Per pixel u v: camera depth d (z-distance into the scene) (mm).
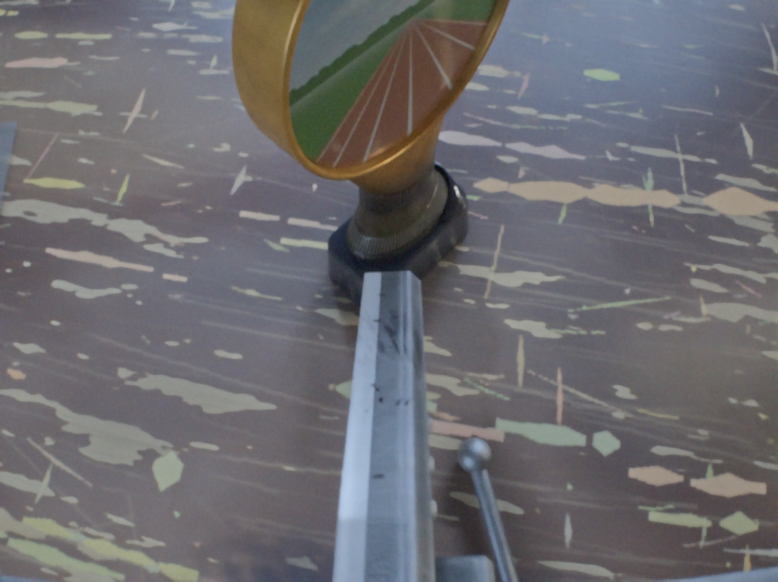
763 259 208
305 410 191
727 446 181
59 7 279
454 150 230
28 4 283
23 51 267
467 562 57
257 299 207
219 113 242
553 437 184
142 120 243
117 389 195
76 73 257
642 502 175
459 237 208
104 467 184
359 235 175
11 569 170
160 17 270
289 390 193
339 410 190
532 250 212
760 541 168
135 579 170
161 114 244
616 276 206
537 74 246
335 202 222
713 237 212
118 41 265
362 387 70
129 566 171
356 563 50
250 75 90
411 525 53
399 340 77
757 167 225
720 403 187
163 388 195
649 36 255
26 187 231
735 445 181
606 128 233
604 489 177
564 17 261
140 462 185
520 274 208
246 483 181
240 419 190
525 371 194
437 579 56
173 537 175
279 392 193
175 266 213
